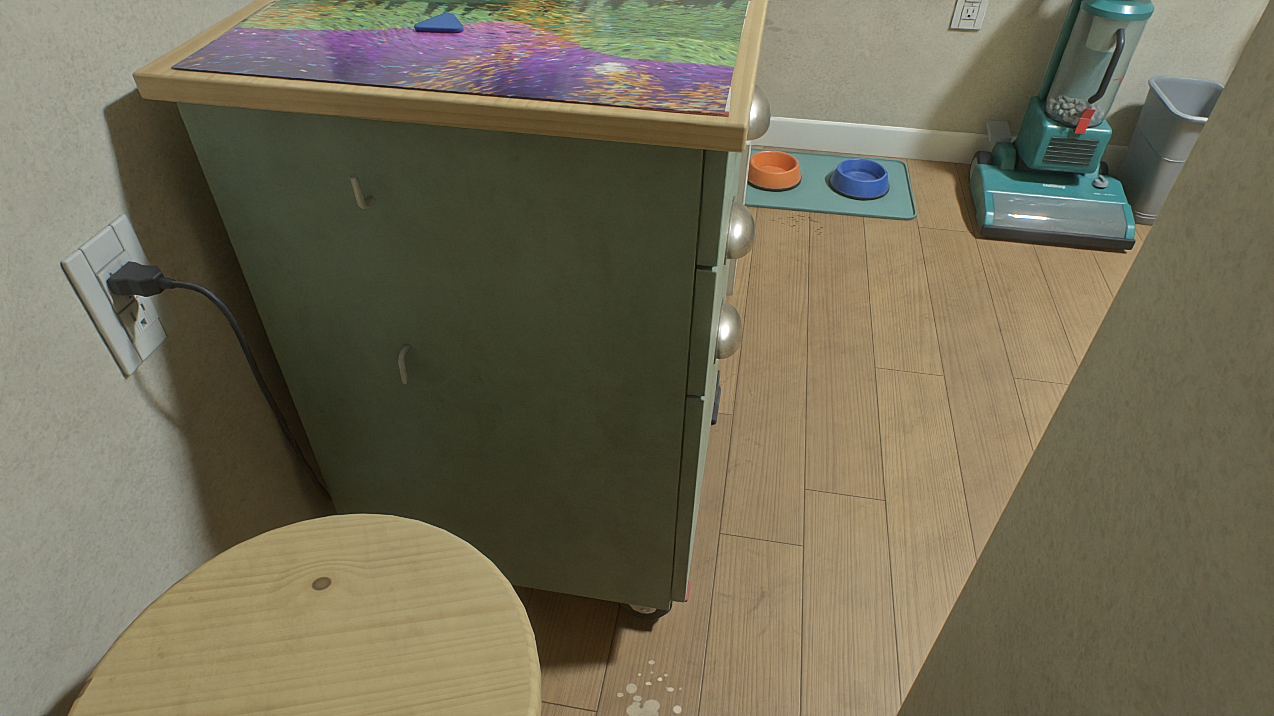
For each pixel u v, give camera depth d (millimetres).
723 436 1348
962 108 2010
